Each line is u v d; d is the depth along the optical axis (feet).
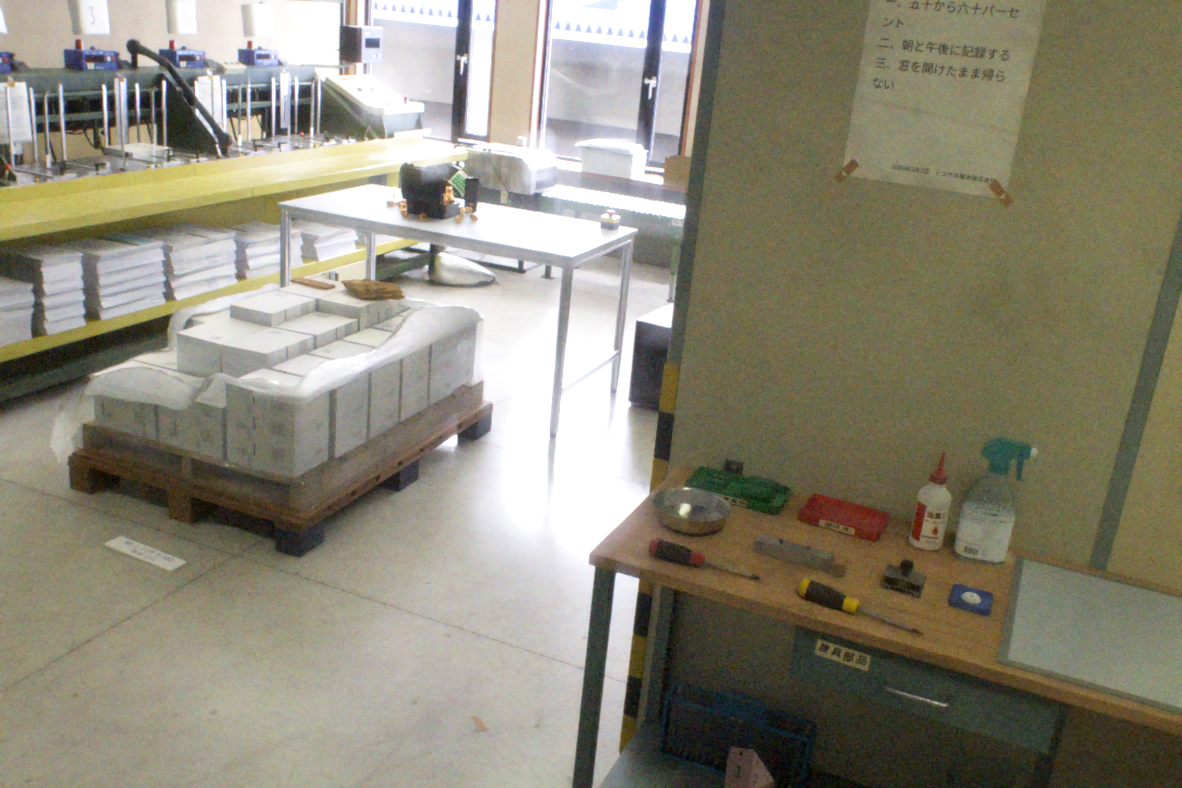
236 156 19.245
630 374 17.277
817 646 6.266
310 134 22.111
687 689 8.547
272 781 8.667
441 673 10.226
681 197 26.612
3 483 12.998
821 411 7.543
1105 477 6.928
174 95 19.290
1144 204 6.448
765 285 7.468
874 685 6.192
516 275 24.686
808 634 6.270
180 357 13.009
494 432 15.872
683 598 8.350
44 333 14.944
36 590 10.916
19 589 10.905
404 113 23.527
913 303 7.114
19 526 12.078
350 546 12.332
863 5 6.767
